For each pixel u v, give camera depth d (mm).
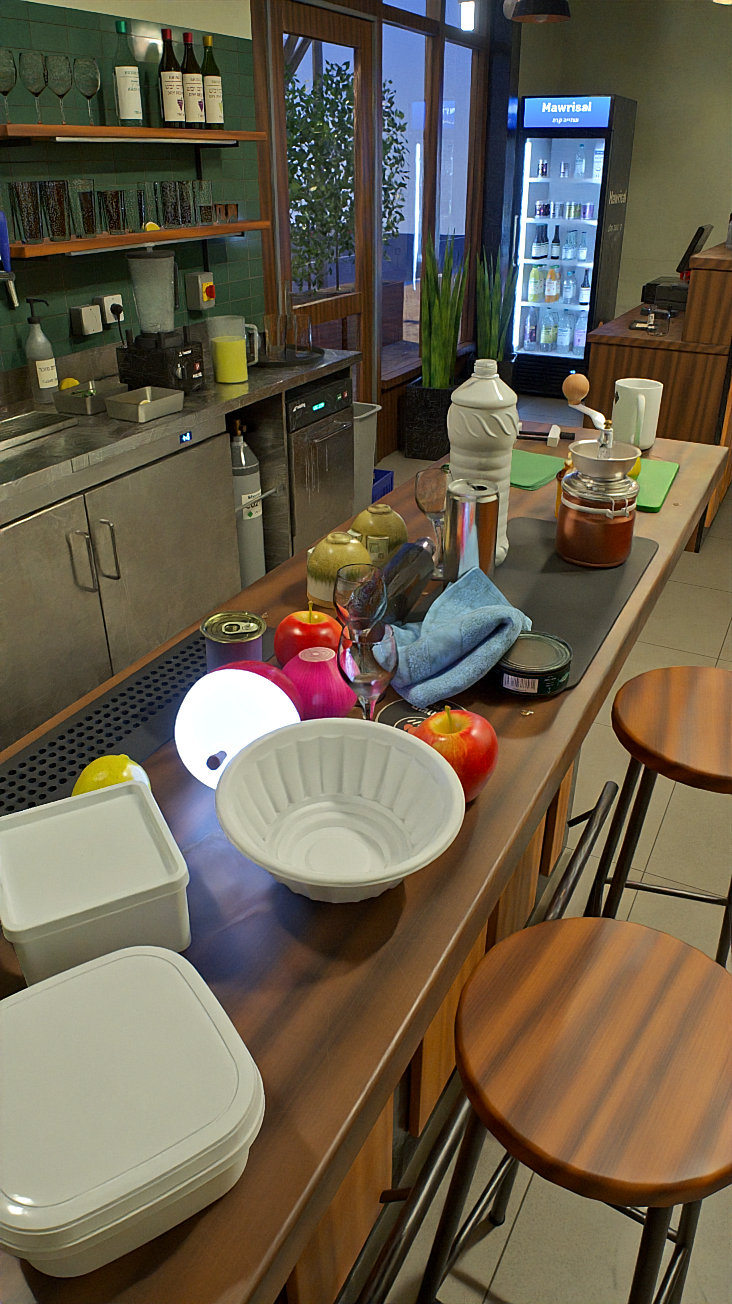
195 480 2634
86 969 498
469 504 927
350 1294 1330
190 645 953
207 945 602
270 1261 423
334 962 588
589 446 1148
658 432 3760
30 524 2102
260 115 3431
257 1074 446
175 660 925
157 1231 423
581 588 1090
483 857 677
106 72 2707
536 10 4093
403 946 600
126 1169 395
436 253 5144
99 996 480
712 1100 811
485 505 928
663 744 1321
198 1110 421
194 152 3152
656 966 954
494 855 679
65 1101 423
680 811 2355
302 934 610
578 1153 769
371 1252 1386
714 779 1259
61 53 2540
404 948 599
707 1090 820
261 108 3425
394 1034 538
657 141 6236
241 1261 421
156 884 551
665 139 6206
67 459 2152
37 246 2362
